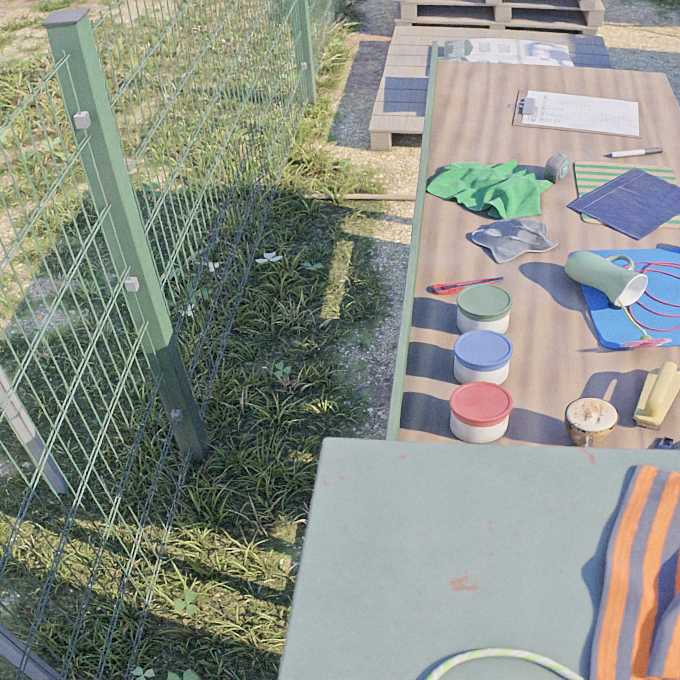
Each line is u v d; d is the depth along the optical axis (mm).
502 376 1664
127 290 2032
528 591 779
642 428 1587
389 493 868
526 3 4430
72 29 1501
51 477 2484
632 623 740
